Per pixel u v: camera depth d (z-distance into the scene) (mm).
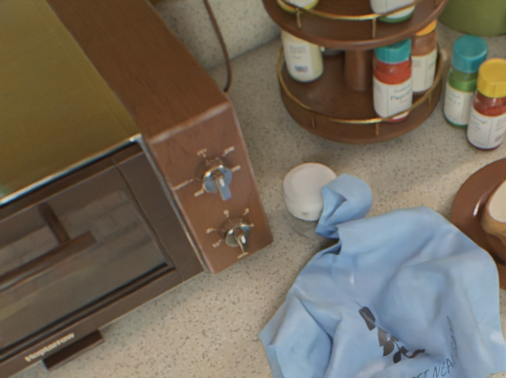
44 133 494
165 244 584
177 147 509
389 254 678
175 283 637
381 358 626
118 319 669
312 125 745
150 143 492
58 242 474
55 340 598
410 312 654
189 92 511
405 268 651
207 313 672
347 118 749
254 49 834
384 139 742
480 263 646
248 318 669
